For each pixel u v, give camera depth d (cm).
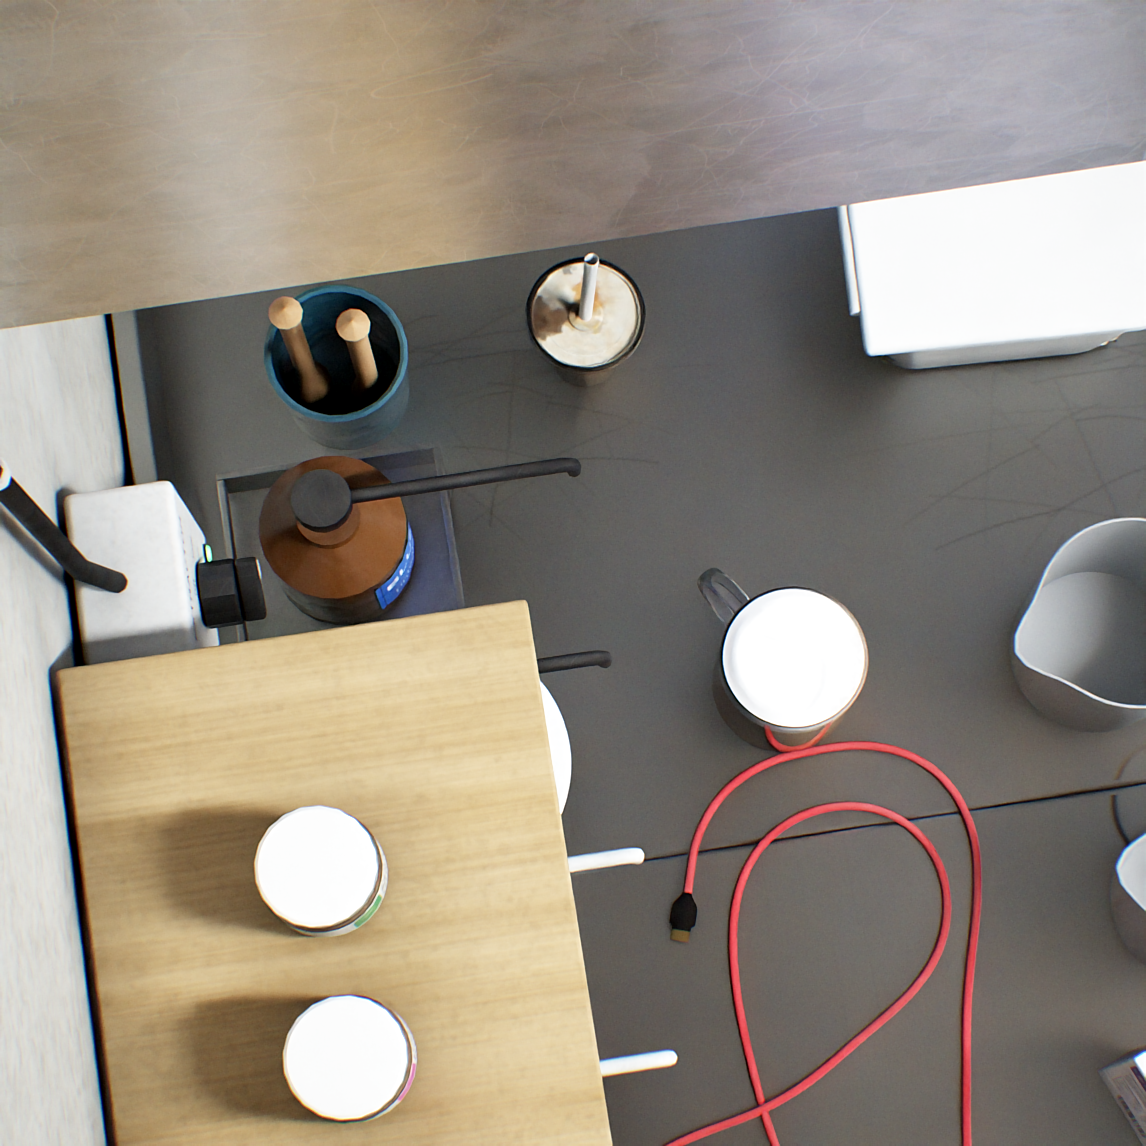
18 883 107.8
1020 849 164.4
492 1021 119.1
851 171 84.9
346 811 120.7
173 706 121.5
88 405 148.7
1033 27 75.3
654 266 171.0
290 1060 113.3
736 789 165.1
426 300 170.6
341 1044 113.4
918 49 75.6
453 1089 118.5
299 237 83.1
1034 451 168.9
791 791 165.0
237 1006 119.2
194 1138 118.1
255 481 155.7
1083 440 169.0
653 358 169.9
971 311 156.8
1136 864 163.9
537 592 167.2
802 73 76.1
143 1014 119.1
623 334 161.3
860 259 157.4
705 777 165.2
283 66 70.0
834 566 167.5
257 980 119.4
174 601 130.5
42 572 125.0
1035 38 76.2
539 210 84.0
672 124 78.4
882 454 168.8
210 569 135.7
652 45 72.4
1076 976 163.1
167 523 131.2
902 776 165.2
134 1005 119.2
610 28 70.8
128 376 160.4
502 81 73.3
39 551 125.1
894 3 72.1
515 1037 118.9
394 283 170.8
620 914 163.7
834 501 168.3
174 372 169.7
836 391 169.5
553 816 120.7
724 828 164.6
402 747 121.2
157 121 72.3
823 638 156.6
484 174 80.1
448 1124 118.3
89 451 146.4
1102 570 166.6
